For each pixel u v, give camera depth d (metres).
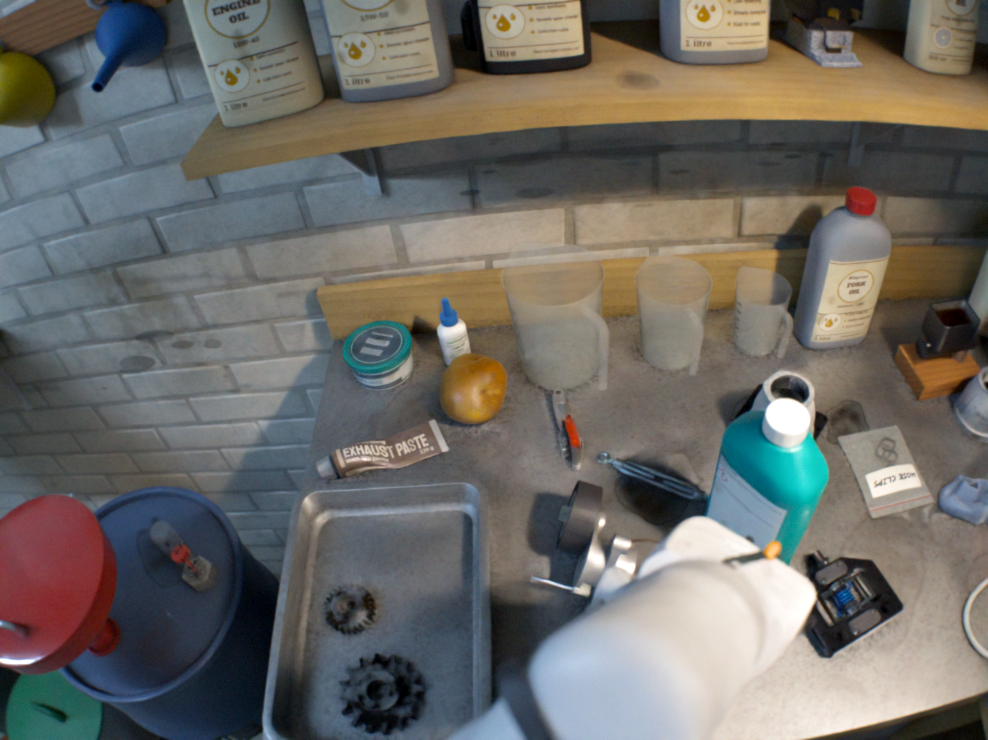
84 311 0.993
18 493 1.423
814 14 0.545
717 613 0.264
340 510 0.787
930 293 0.921
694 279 0.916
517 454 0.825
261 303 0.989
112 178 0.816
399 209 0.875
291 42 0.542
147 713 0.837
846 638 0.596
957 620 0.593
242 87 0.561
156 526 1.002
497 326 0.981
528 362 0.926
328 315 0.963
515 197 0.863
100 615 0.717
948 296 0.923
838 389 0.832
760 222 0.882
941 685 0.550
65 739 1.113
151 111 0.748
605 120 0.542
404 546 0.750
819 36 0.568
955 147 0.767
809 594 0.379
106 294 0.966
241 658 0.904
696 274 0.910
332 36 0.538
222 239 0.901
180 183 0.829
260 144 0.557
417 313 0.963
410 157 0.818
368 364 0.888
